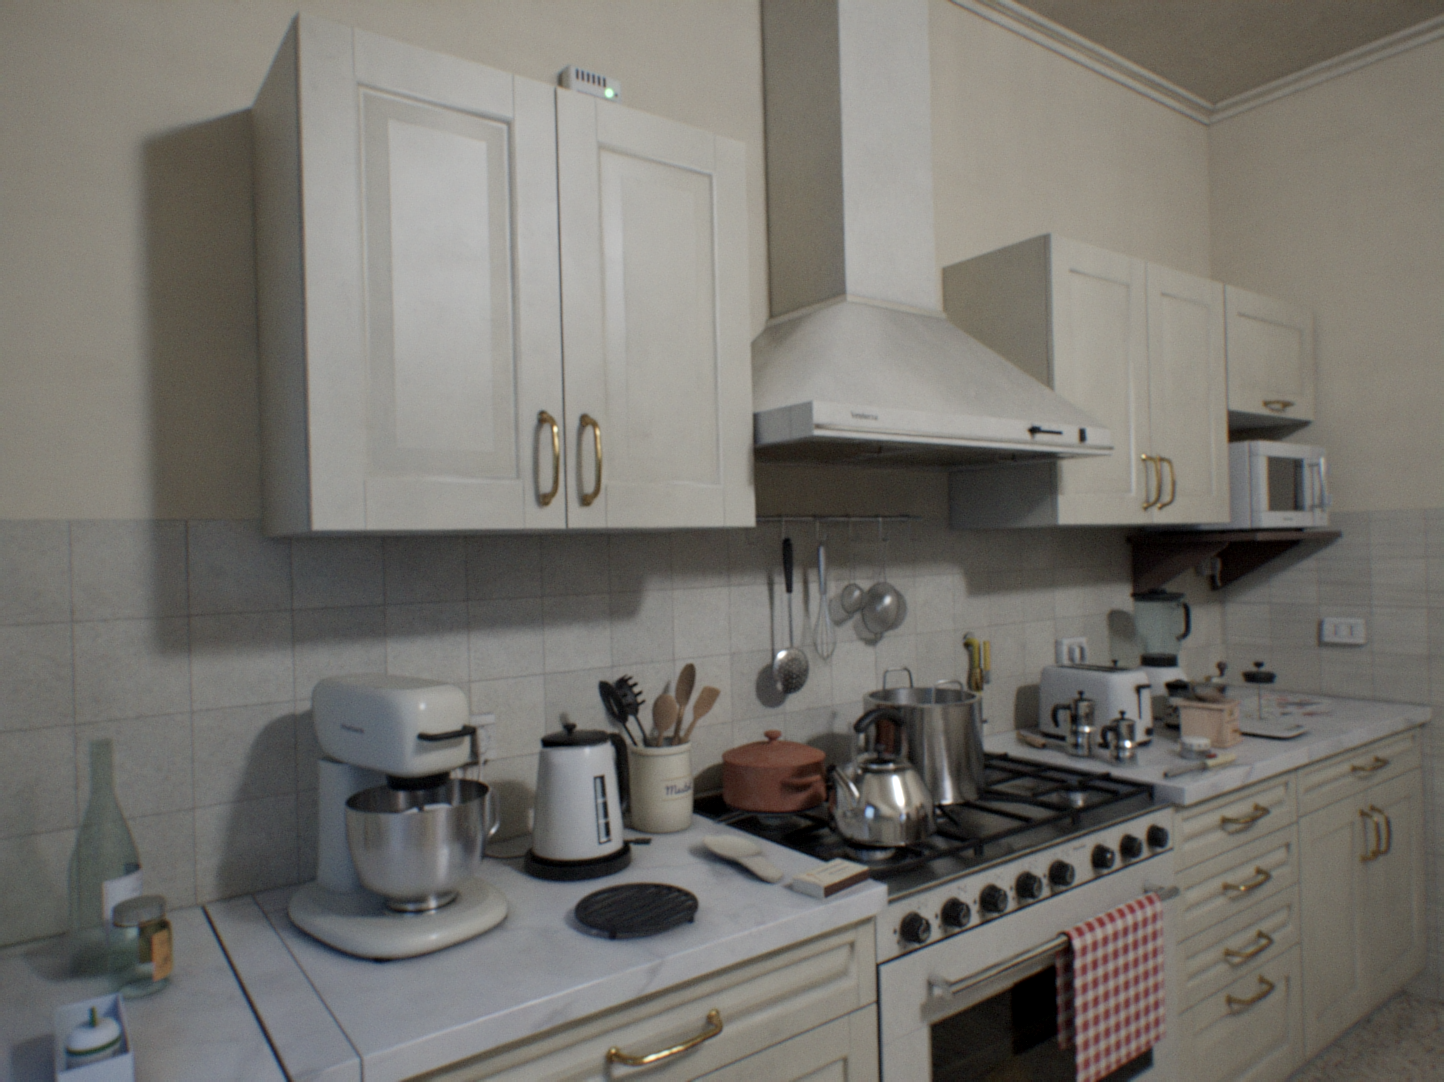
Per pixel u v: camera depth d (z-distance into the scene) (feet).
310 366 4.132
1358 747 8.527
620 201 5.081
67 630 4.497
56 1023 3.248
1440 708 9.313
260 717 4.985
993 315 7.808
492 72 4.654
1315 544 10.190
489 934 4.321
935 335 6.650
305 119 4.136
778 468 7.110
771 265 7.055
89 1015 3.070
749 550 6.934
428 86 4.463
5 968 4.091
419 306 4.424
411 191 4.411
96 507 4.573
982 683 8.244
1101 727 7.837
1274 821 7.542
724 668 6.782
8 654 4.363
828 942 4.704
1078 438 6.687
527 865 5.128
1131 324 8.027
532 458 4.746
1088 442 6.759
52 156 4.492
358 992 3.776
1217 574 10.711
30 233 4.437
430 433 4.445
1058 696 8.192
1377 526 9.716
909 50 6.825
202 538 4.839
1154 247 10.311
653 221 5.199
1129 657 9.888
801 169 6.760
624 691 6.267
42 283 4.461
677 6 6.635
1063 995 5.645
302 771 5.103
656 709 5.675
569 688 6.053
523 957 4.064
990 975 5.104
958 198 8.388
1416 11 9.007
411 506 4.383
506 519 4.659
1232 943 7.128
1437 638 9.321
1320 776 8.076
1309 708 9.403
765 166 7.084
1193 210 10.821
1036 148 9.078
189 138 4.833
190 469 4.812
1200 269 10.894
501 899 4.483
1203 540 9.205
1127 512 7.936
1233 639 10.908
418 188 4.430
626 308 5.088
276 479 4.681
